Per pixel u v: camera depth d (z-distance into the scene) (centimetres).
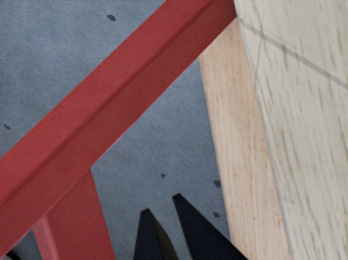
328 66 25.2
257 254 75.3
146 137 142.9
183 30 57.0
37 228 51.6
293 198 28.9
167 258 14.5
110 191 156.3
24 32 144.9
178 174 143.7
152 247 14.4
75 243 53.3
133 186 151.9
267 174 69.3
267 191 70.4
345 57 24.7
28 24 143.2
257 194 71.2
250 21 25.8
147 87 55.0
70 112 52.0
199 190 143.1
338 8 23.9
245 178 70.9
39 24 141.7
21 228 48.1
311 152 27.4
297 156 27.8
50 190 49.5
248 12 25.7
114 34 133.8
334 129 26.3
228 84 66.2
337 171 27.2
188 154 139.7
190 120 135.2
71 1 134.8
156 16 59.0
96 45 137.3
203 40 59.1
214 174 139.0
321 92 25.8
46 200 49.4
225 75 65.9
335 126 26.2
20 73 151.4
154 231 14.7
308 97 26.2
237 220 74.3
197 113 133.5
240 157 69.9
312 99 26.2
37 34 143.4
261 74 26.7
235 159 70.3
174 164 142.9
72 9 135.7
